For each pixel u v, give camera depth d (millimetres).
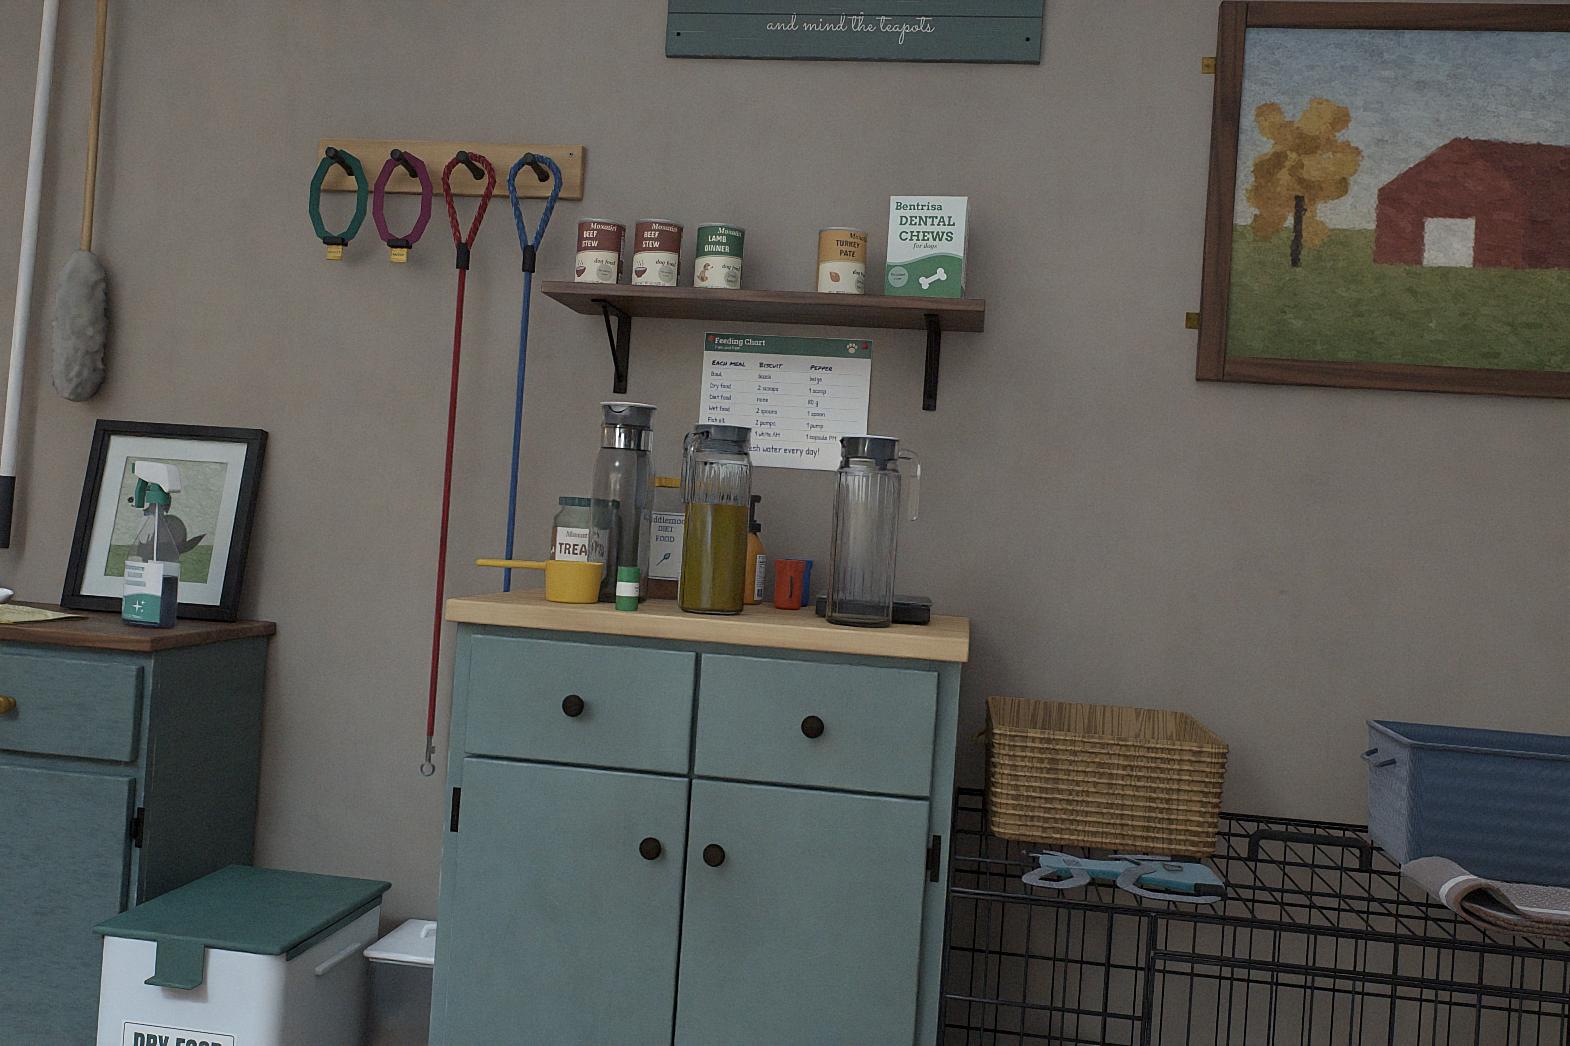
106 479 2251
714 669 1666
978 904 2062
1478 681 1966
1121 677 2038
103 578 2215
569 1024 1683
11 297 2315
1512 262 1959
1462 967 1962
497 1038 1696
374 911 2014
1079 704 1980
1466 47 1973
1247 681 2012
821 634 1641
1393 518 1987
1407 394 1988
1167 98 2045
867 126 2109
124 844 1892
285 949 1738
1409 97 1983
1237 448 2021
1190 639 2025
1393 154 1985
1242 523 2018
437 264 2206
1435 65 1979
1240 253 2013
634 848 1676
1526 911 1417
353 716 2212
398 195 2218
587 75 2176
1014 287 2072
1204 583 2024
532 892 1693
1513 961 1909
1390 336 1981
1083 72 2064
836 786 1641
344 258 2230
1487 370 1950
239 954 1737
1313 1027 1990
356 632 2214
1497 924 1401
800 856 1646
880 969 1630
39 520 2300
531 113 2188
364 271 2224
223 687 2096
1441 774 1652
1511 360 1956
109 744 1896
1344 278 1991
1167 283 2040
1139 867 1532
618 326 2155
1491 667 1964
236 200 2259
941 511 2082
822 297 1913
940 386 2086
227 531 2204
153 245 2279
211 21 2272
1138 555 2038
